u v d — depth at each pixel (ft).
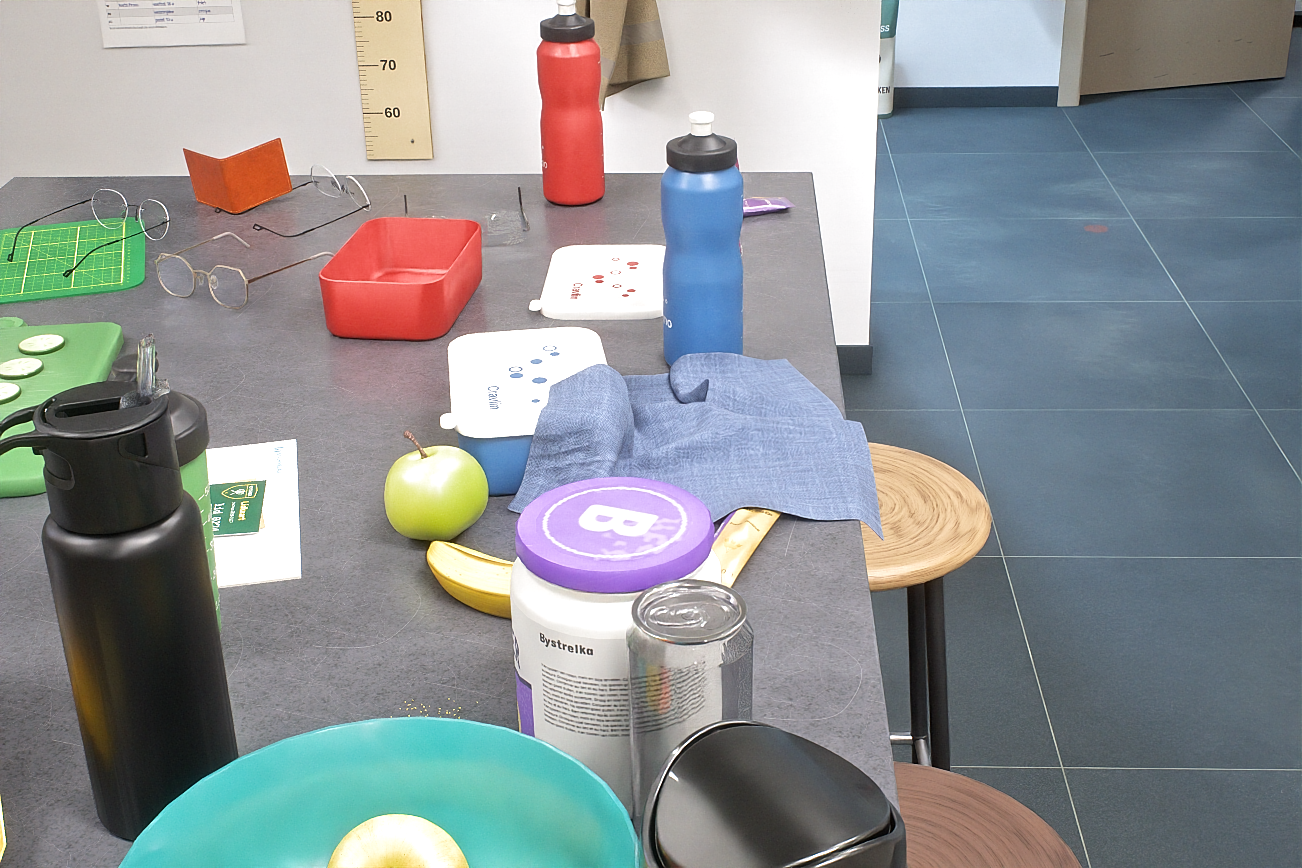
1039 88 18.560
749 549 4.086
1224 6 18.908
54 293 5.780
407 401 4.961
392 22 11.379
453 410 4.397
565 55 6.251
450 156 11.811
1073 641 9.177
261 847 2.925
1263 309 13.316
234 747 3.283
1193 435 11.369
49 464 2.931
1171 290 13.713
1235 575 9.754
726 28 11.344
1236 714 8.555
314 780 2.969
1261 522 10.298
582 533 3.129
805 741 2.583
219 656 3.185
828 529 4.233
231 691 3.654
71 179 6.960
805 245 6.079
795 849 2.327
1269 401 11.818
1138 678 8.854
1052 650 9.104
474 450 4.353
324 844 2.983
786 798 2.420
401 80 11.549
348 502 4.411
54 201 6.706
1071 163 16.788
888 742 3.447
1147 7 18.692
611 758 3.160
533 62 11.498
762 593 3.969
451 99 11.634
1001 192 16.026
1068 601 9.540
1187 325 13.059
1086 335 12.924
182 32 11.489
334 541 4.230
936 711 6.174
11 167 11.980
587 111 6.373
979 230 15.089
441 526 4.104
